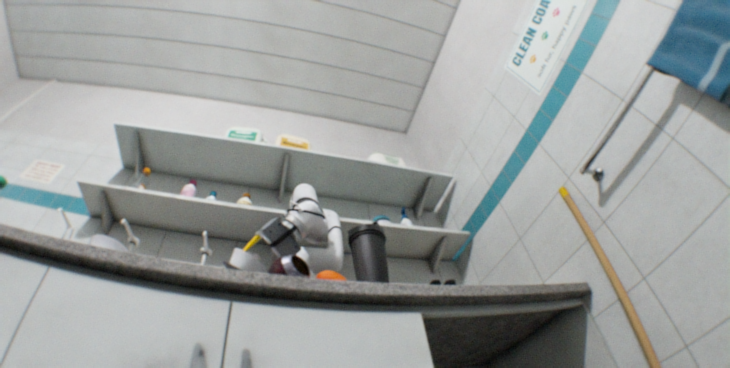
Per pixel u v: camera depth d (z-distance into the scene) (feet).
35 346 1.003
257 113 6.685
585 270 2.546
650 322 1.792
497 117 4.289
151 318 1.389
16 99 4.626
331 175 4.869
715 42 1.268
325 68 6.499
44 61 5.128
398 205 5.457
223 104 6.610
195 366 1.198
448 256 4.734
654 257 1.892
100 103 5.399
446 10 5.858
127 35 5.297
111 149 4.501
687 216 1.670
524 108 3.735
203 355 1.349
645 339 1.571
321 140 6.527
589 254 2.538
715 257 1.407
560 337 2.568
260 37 5.871
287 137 5.085
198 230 3.814
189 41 5.672
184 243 3.702
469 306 2.131
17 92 4.800
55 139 4.205
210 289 1.685
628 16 2.219
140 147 4.090
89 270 1.482
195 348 1.261
